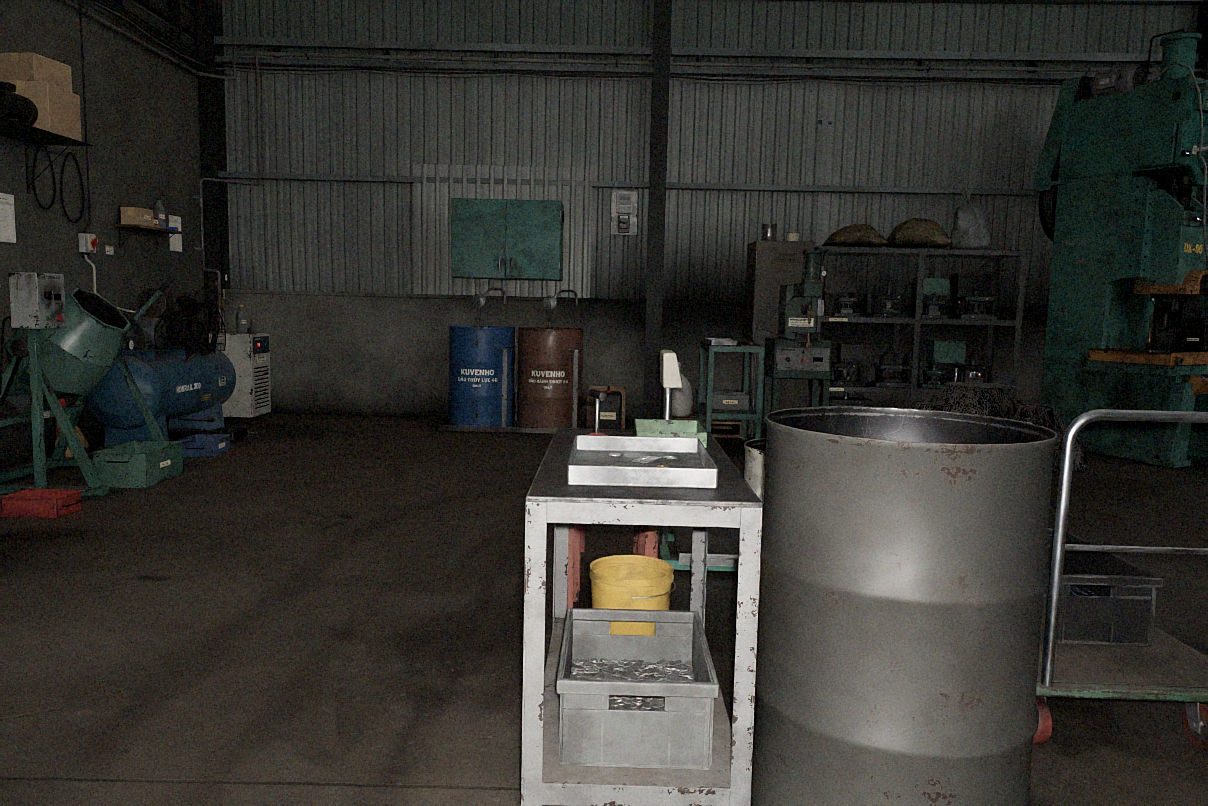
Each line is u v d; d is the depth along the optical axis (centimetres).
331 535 415.8
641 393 831.5
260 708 241.2
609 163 820.8
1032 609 171.2
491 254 765.1
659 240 805.0
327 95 817.5
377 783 205.3
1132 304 725.9
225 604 320.9
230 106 819.4
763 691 188.7
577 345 766.5
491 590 342.1
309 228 830.0
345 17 808.7
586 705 175.0
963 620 163.6
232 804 196.0
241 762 213.4
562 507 164.2
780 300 732.5
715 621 314.3
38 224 582.0
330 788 202.9
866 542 165.8
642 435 222.7
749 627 165.7
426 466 591.3
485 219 762.0
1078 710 252.1
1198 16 797.4
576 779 171.5
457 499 496.0
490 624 306.4
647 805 170.1
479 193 813.7
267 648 281.8
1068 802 205.0
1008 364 824.4
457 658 276.9
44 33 585.1
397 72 813.3
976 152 815.6
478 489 523.3
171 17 747.6
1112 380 703.1
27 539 399.5
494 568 370.2
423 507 475.3
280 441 679.1
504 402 752.9
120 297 678.6
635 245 828.4
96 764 211.7
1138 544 435.1
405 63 802.7
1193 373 668.0
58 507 437.4
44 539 399.9
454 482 541.8
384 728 231.3
